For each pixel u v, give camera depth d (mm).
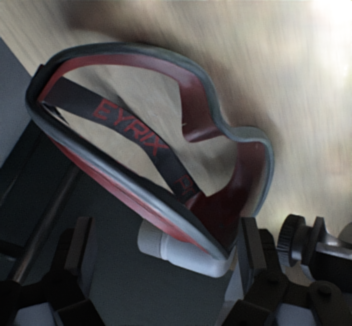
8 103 492
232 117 287
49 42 295
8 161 849
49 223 646
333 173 296
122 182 242
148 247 447
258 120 279
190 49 249
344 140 264
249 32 223
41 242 639
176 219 255
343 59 215
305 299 187
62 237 218
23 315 186
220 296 609
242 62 242
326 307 177
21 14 281
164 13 234
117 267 676
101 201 741
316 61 222
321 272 304
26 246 633
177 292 630
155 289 642
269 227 402
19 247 638
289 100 253
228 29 227
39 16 276
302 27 208
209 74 261
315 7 197
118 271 673
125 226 705
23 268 622
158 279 647
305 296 189
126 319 634
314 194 326
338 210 332
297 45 218
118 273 671
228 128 256
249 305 171
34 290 191
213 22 227
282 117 268
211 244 276
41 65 271
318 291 183
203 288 621
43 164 818
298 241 289
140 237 446
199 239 271
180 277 639
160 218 269
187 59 247
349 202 317
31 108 241
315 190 321
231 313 168
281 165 311
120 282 663
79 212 744
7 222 781
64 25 274
